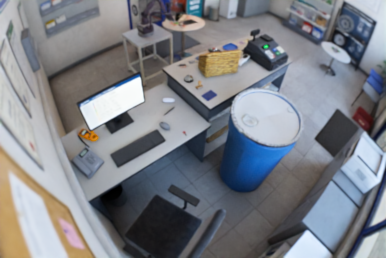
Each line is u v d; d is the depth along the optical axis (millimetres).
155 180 2308
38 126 1136
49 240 437
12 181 420
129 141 1718
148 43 2745
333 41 4256
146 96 2044
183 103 1997
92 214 1114
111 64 3628
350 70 4018
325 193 1387
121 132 1771
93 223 1064
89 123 1562
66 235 590
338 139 2705
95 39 3584
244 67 2111
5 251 207
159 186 2265
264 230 1958
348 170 1431
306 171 2392
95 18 3277
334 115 3014
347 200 1328
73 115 2856
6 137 535
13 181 427
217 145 2499
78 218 931
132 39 2791
